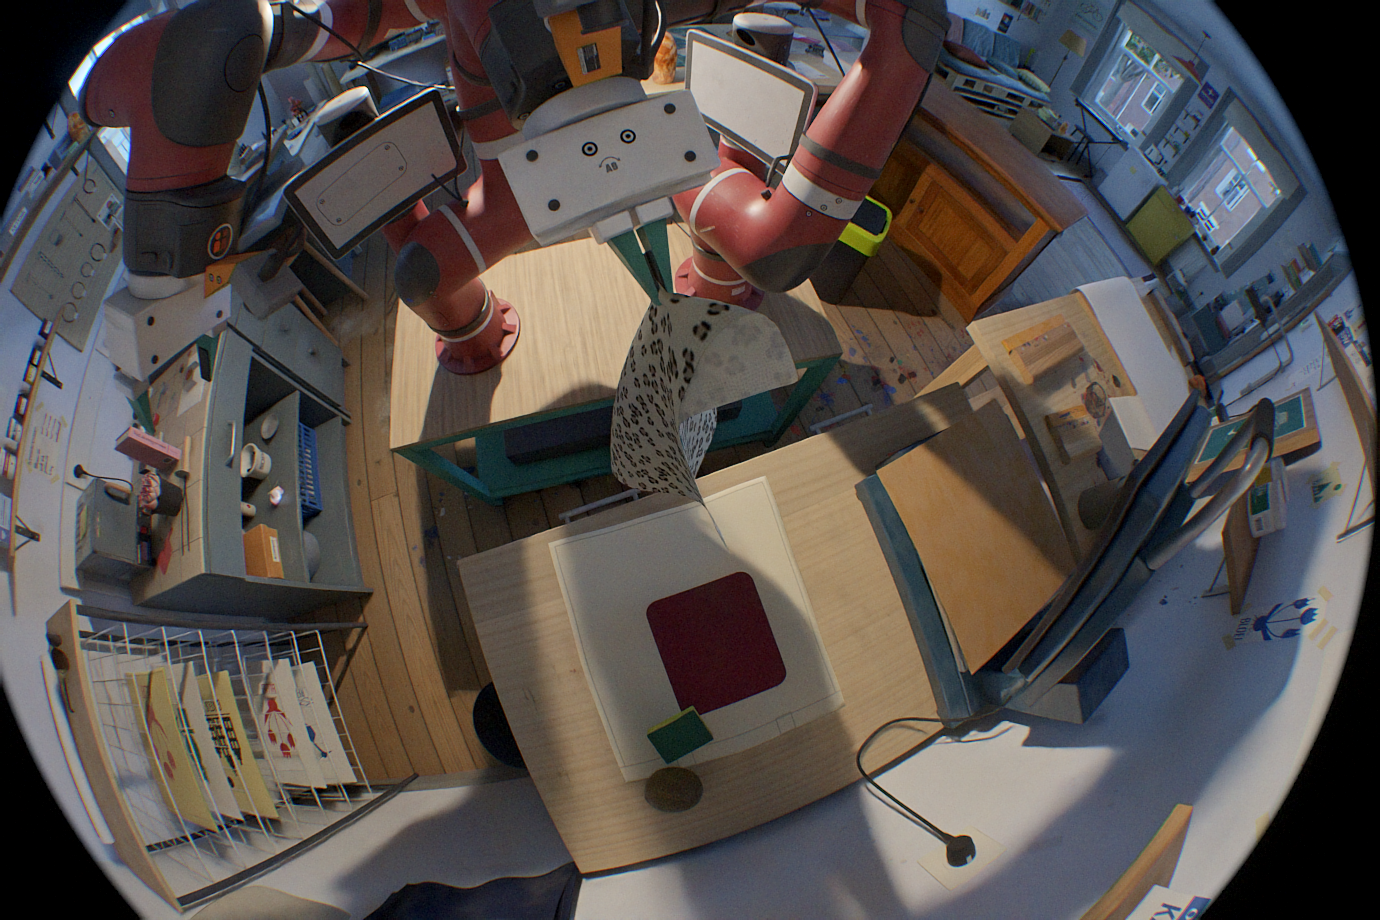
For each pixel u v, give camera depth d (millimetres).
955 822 327
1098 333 729
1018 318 719
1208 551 368
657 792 467
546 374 862
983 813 312
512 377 860
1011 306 1812
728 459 1507
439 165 493
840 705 565
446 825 723
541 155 174
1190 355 724
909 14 226
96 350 447
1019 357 659
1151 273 2187
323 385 1330
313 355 1289
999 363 677
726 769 535
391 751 1125
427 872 486
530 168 175
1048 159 2590
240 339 860
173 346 152
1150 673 296
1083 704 311
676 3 250
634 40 134
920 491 546
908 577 583
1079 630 305
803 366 925
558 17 99
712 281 844
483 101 409
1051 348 673
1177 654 271
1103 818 162
